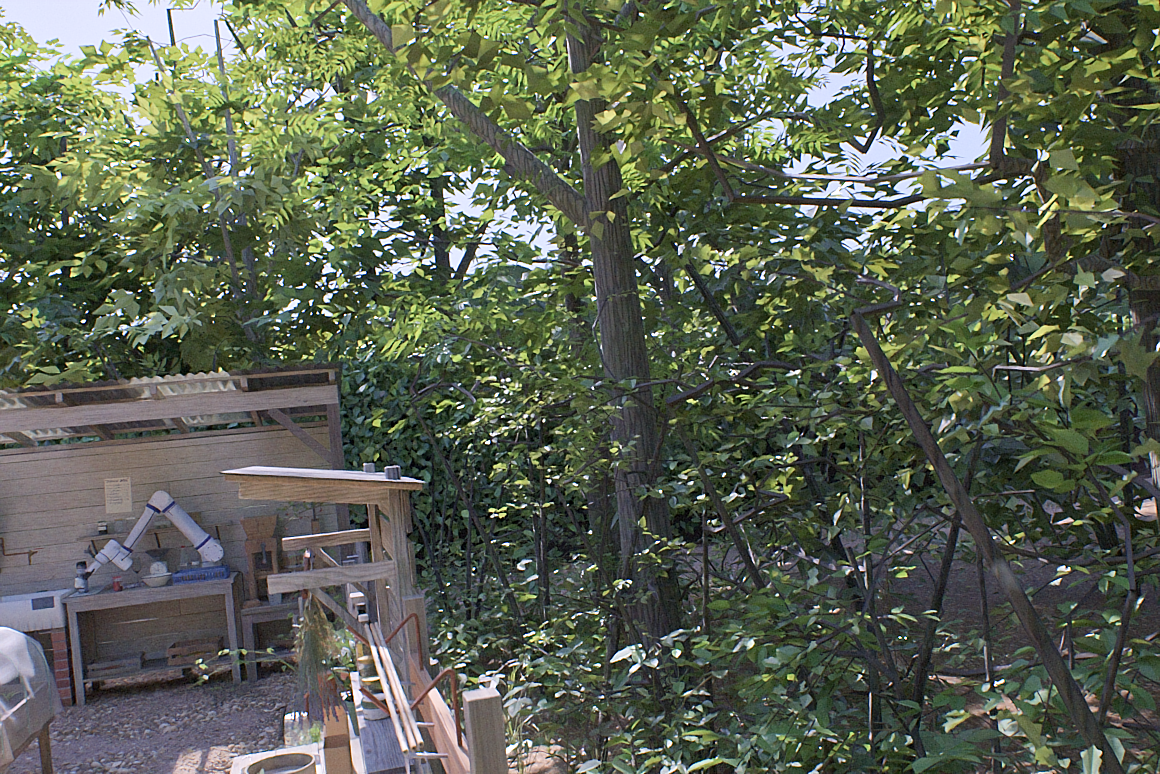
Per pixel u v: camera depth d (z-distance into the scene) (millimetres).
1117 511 1770
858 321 1391
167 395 7121
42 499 7786
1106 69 2652
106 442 7975
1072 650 2000
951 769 1981
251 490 2165
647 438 4738
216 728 6256
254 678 7572
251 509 8252
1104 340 1091
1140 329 1053
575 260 8674
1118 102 4141
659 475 4758
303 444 8413
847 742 2674
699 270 1755
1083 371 2494
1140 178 3880
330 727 2886
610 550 8827
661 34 3395
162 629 7978
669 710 3933
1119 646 1718
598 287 4807
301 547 3160
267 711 6636
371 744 2388
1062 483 1847
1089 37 3476
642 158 3445
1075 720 1331
